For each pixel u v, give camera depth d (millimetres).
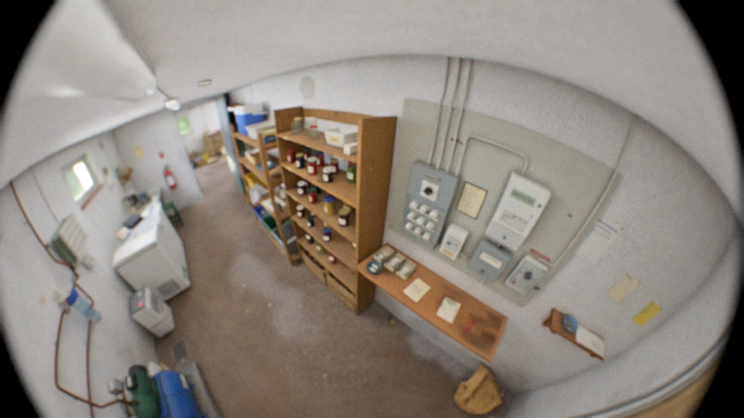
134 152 1963
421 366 1451
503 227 708
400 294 1095
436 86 716
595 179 407
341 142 1030
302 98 1388
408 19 306
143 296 1124
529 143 551
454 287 1132
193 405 737
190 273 2008
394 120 924
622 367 319
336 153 980
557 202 550
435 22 298
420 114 820
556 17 116
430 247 1064
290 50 611
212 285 1936
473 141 712
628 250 360
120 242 1202
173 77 513
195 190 3286
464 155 769
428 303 1045
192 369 1077
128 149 1845
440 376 1362
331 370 1408
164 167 2562
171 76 484
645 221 283
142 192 2345
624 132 273
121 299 985
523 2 123
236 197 3573
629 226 344
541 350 804
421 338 1677
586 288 540
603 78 191
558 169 505
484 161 716
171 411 556
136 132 1857
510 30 226
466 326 916
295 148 1582
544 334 768
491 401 959
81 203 755
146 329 1164
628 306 368
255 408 1032
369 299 1915
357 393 1259
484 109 630
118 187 1577
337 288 1916
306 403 1150
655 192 229
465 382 1204
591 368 534
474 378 1130
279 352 1480
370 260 1299
